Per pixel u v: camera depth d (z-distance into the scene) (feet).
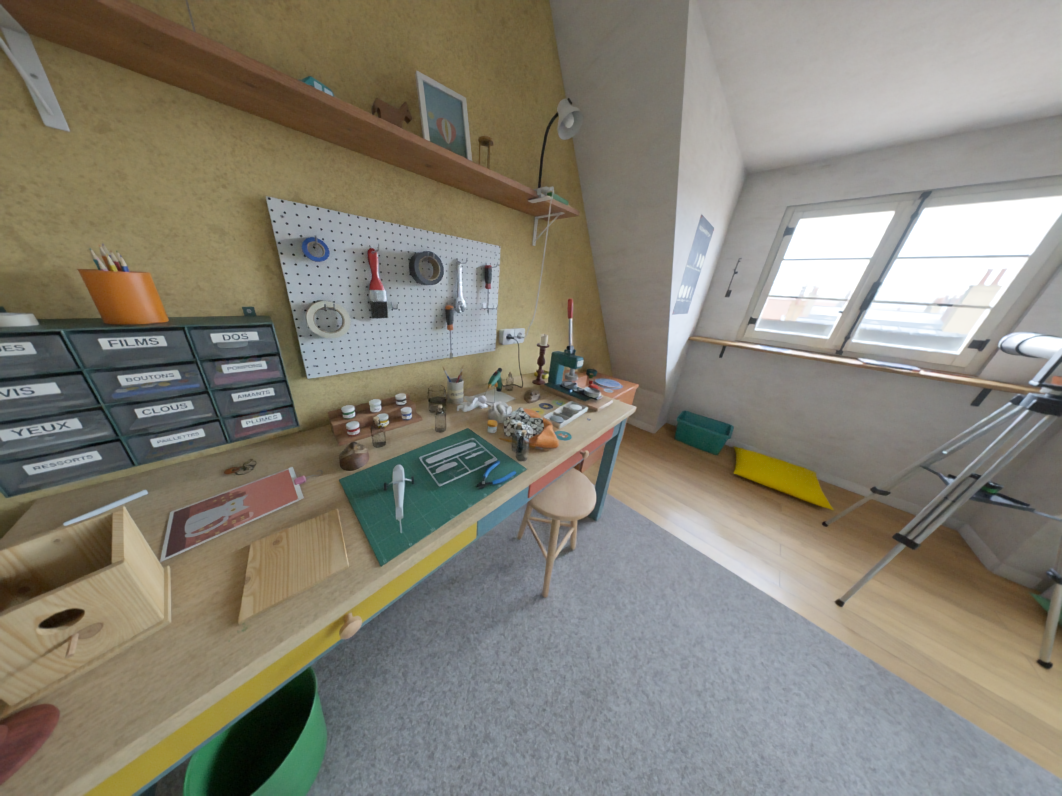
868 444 5.829
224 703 1.189
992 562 4.408
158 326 1.683
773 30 3.006
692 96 3.329
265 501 1.919
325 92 1.928
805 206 5.877
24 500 1.807
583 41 3.361
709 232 5.671
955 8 2.666
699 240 5.353
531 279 4.585
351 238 2.568
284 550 1.586
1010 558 4.263
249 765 2.189
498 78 3.145
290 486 2.062
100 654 1.112
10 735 0.896
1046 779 2.425
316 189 2.343
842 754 2.481
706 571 4.073
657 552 4.320
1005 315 4.528
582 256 5.416
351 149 2.403
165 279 1.931
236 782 2.068
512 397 4.048
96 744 0.924
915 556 4.585
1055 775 2.450
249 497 1.946
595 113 3.826
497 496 2.144
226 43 1.807
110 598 1.091
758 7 2.785
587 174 4.509
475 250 3.559
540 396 4.212
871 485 5.914
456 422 3.240
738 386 7.291
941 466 5.216
